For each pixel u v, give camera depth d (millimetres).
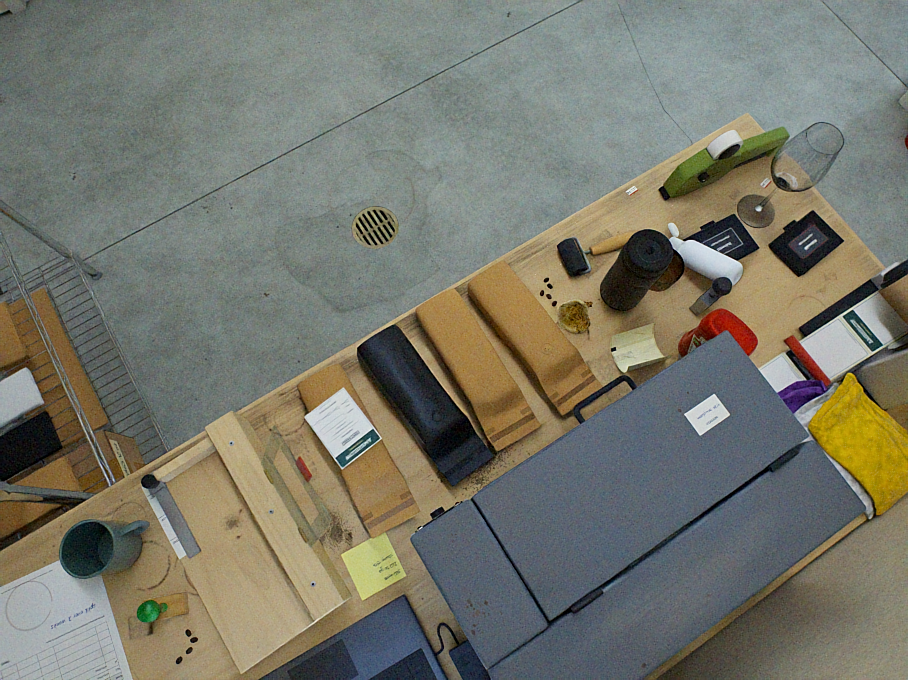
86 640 931
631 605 673
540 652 659
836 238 1115
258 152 2048
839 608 793
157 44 2173
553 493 708
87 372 1672
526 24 2204
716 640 932
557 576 682
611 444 724
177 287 1910
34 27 2194
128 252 1943
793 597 906
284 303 1896
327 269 1929
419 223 1976
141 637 934
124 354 1711
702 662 892
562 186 2016
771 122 2092
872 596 769
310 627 940
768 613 908
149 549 971
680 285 1103
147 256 1939
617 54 2168
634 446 723
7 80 2129
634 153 2053
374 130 2074
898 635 660
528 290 1045
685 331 1078
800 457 719
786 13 2226
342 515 987
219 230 1966
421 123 2083
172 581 957
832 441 977
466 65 2151
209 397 1812
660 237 915
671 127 2083
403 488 969
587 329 1078
